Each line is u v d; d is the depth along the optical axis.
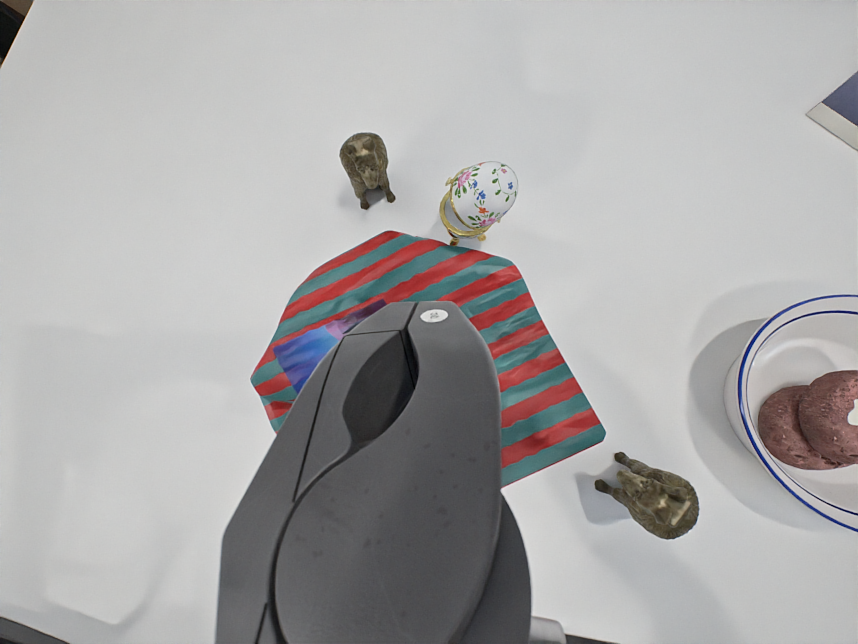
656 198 0.345
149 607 0.320
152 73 0.455
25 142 0.456
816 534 0.275
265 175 0.403
